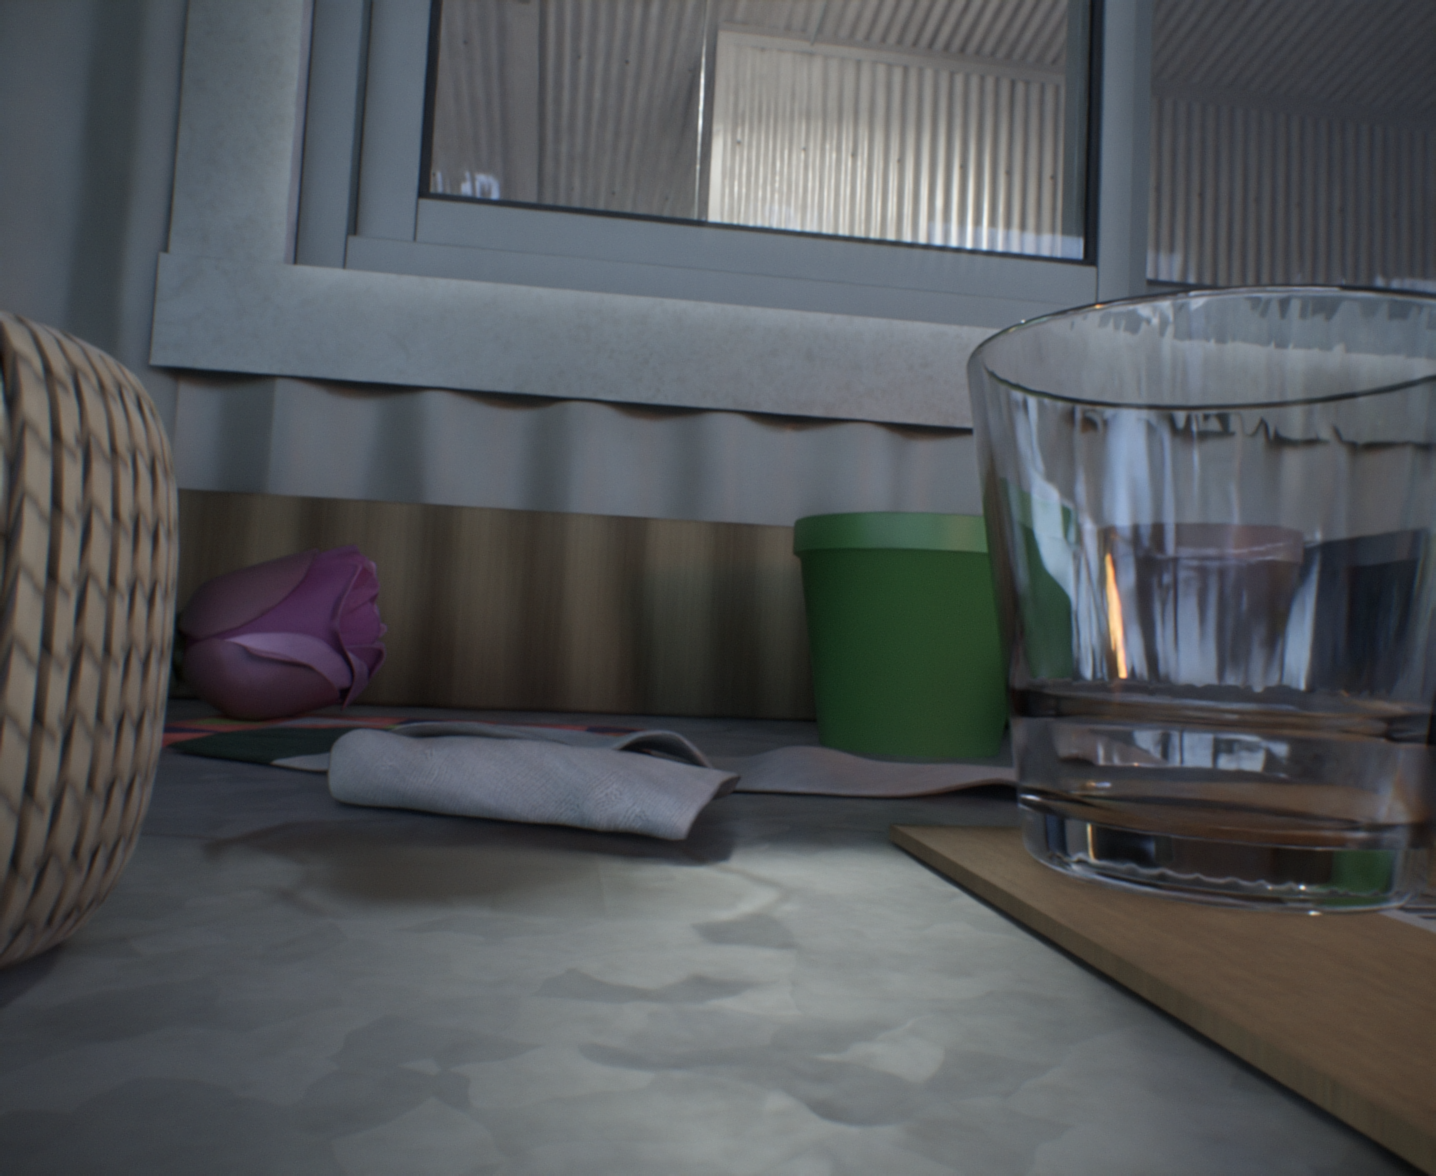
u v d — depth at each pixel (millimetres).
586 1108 100
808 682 588
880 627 431
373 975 134
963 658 430
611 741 325
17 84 579
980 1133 98
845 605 439
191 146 583
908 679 429
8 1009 118
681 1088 105
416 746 243
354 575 413
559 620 570
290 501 554
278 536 552
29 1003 120
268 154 589
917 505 652
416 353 593
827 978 142
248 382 592
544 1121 97
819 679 457
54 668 120
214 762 319
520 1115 98
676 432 630
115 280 577
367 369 589
